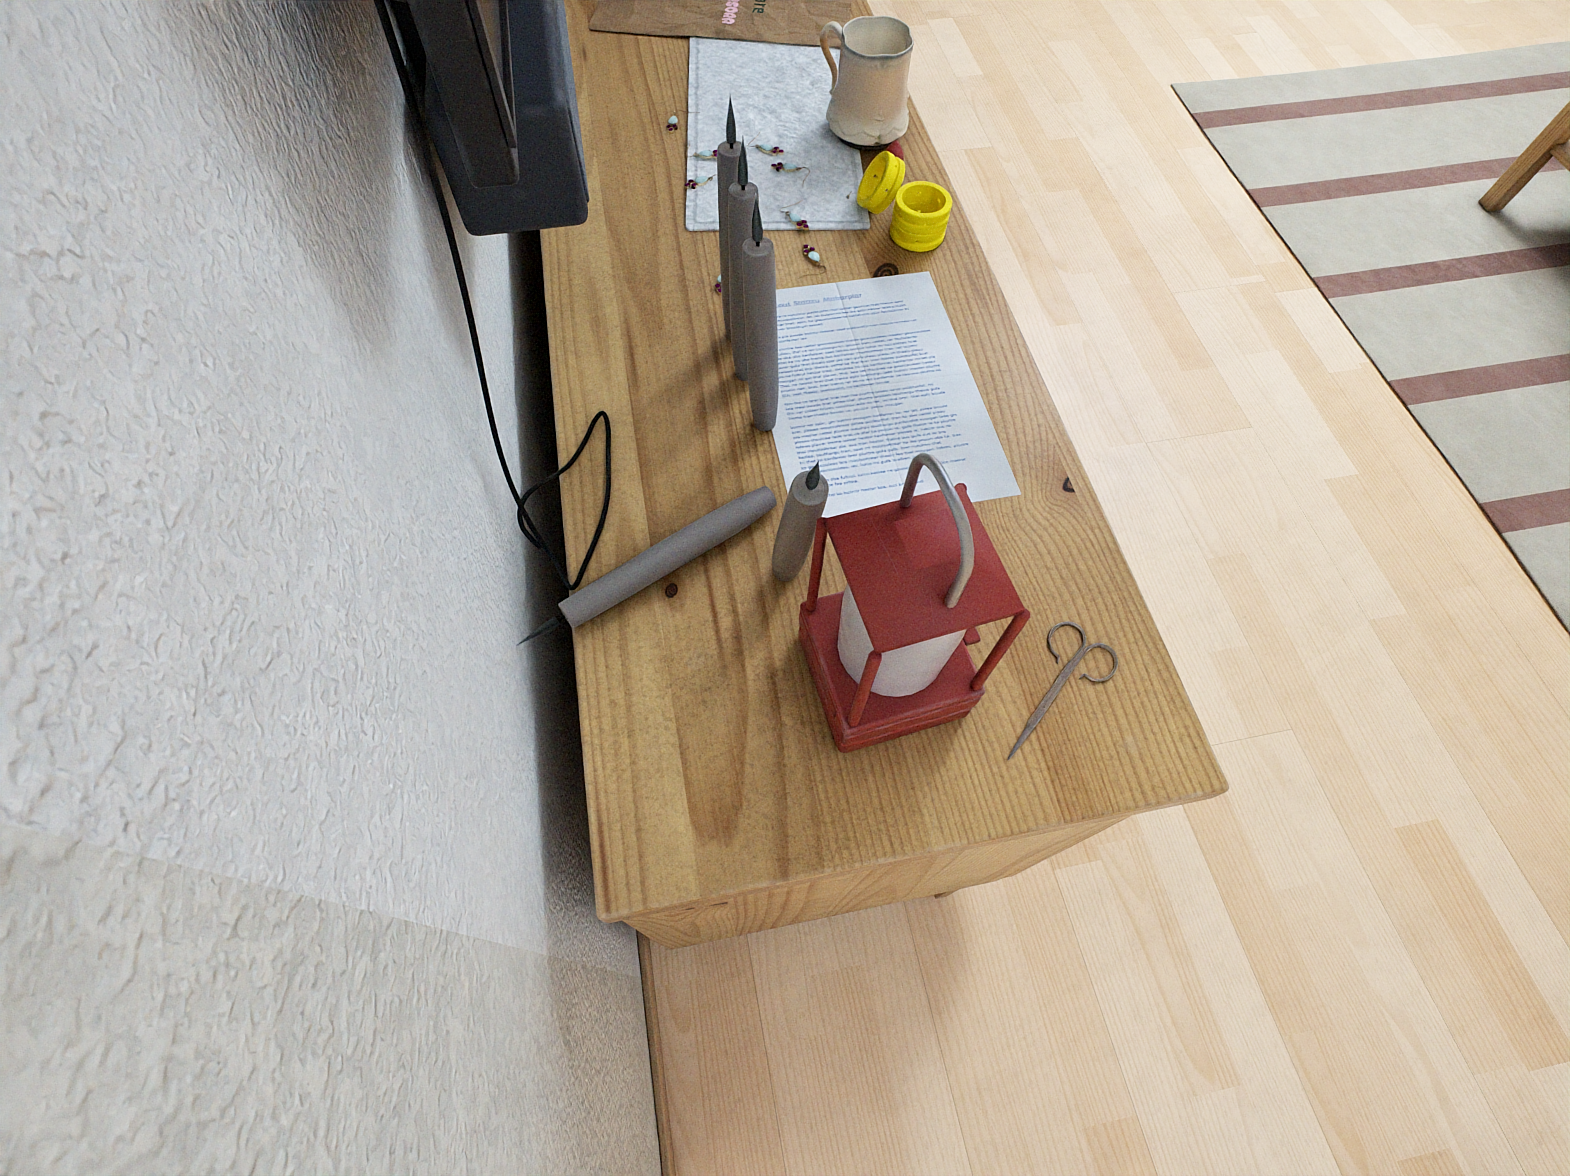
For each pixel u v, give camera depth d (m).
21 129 0.166
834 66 0.796
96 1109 0.145
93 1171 0.142
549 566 0.730
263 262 0.262
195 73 0.239
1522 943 0.963
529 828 0.496
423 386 0.422
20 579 0.147
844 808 0.504
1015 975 0.933
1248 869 0.995
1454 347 1.423
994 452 0.639
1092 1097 0.877
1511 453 1.312
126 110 0.202
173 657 0.185
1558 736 1.088
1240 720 1.089
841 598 0.518
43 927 0.140
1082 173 1.645
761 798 0.506
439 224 0.514
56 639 0.152
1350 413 1.354
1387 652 1.142
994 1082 0.881
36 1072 0.134
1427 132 1.726
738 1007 0.911
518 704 0.521
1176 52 1.867
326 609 0.267
